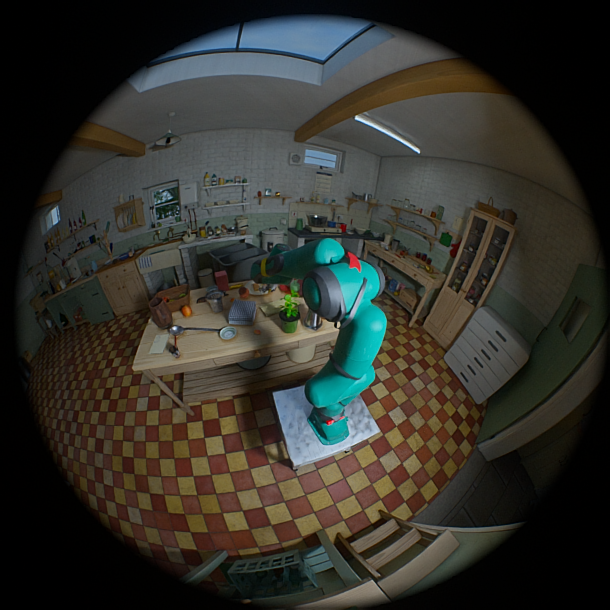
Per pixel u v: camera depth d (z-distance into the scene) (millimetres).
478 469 698
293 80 539
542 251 680
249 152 1777
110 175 837
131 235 1637
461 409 1277
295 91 708
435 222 1902
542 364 595
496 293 1400
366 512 650
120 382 1055
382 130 1219
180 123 838
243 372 1363
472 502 451
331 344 1959
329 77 490
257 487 776
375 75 373
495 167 813
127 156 844
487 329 1245
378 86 456
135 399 1003
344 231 2974
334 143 2065
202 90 427
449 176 1494
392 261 2357
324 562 288
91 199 808
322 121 1151
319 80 566
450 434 1080
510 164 547
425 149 1419
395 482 821
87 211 858
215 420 1124
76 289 1031
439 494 646
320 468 946
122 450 580
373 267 397
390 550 240
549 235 528
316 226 2659
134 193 1296
